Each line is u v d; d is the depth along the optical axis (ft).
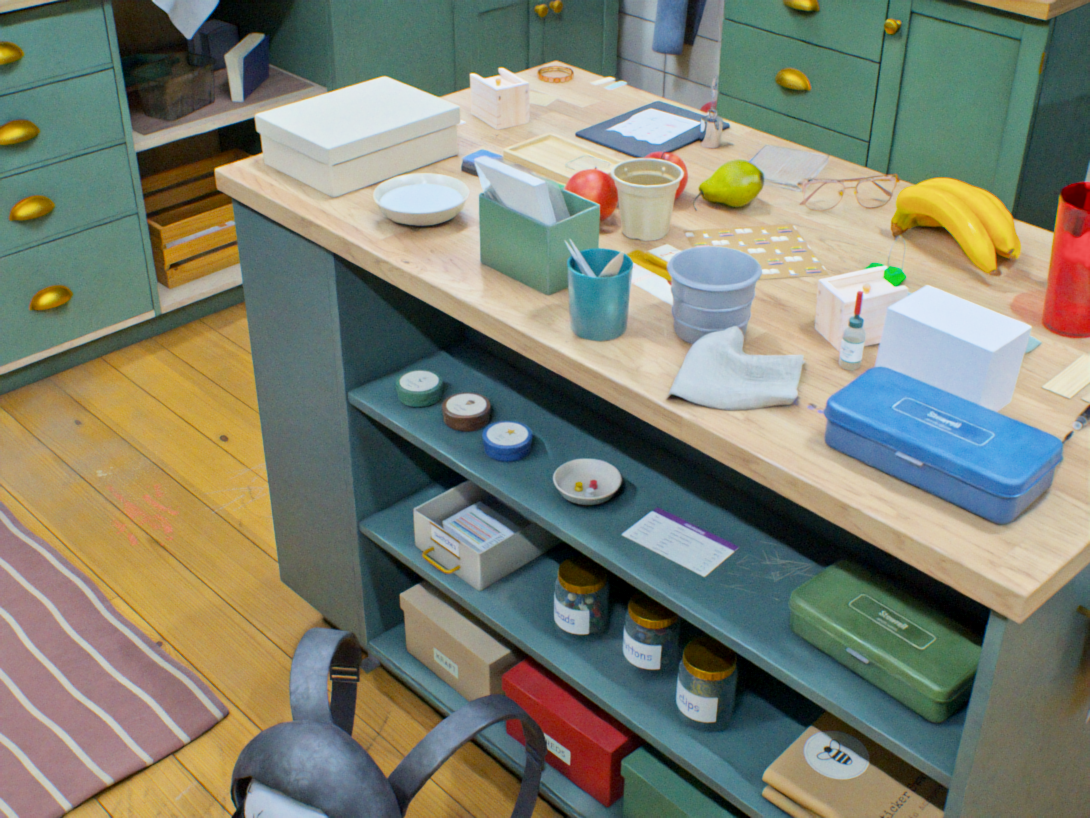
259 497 9.284
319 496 7.313
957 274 5.757
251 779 5.874
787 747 5.827
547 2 12.522
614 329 5.261
